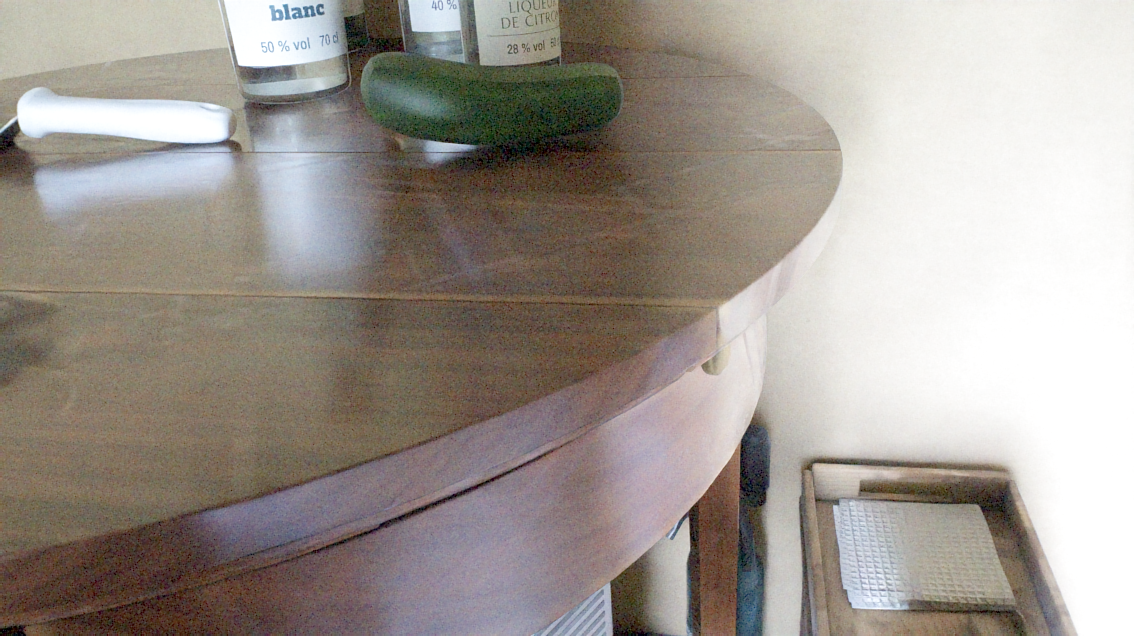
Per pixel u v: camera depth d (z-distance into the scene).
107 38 1.007
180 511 0.245
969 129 0.898
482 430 0.279
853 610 0.897
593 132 0.570
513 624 0.364
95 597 0.252
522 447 0.290
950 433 1.033
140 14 0.990
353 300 0.361
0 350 0.336
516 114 0.527
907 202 0.936
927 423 1.033
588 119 0.541
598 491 0.376
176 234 0.440
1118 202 0.902
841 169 0.477
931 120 0.900
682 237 0.403
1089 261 0.930
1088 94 0.867
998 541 0.974
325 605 0.315
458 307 0.350
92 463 0.268
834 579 0.936
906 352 1.003
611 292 0.355
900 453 1.054
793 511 1.110
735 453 0.722
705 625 0.789
